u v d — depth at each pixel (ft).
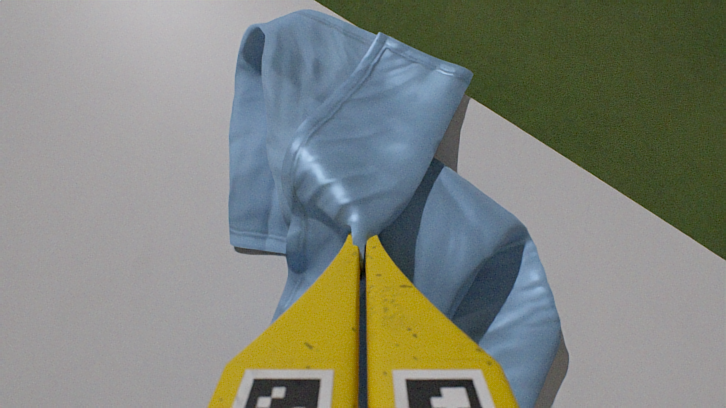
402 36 3.898
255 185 0.550
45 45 0.628
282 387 0.218
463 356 0.241
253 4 0.659
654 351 0.525
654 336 0.531
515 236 0.522
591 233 0.568
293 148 0.476
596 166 3.577
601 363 0.520
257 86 0.598
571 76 3.828
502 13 4.007
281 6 0.660
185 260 0.542
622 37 3.972
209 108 0.605
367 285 0.330
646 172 3.575
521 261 0.527
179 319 0.521
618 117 3.720
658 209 3.482
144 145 0.586
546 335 0.489
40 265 0.535
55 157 0.577
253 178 0.551
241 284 0.535
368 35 0.644
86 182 0.568
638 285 0.549
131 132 0.591
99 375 0.500
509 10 4.020
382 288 0.318
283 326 0.270
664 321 0.536
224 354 0.511
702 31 4.025
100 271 0.535
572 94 3.773
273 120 0.520
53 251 0.540
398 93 0.602
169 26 0.644
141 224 0.554
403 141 0.526
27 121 0.592
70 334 0.512
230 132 0.574
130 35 0.637
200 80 0.618
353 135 0.516
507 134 0.607
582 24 4.000
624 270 0.554
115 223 0.553
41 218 0.552
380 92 0.597
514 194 0.581
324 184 0.437
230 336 0.517
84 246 0.543
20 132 0.587
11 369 0.498
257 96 0.593
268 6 0.659
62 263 0.536
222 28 0.645
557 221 0.571
